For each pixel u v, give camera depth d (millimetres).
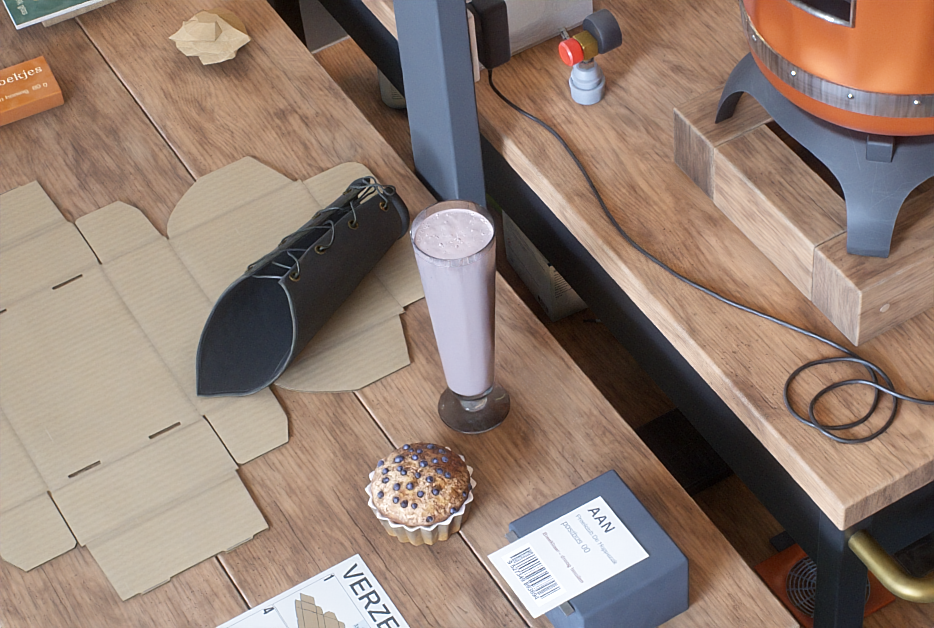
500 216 2729
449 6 2074
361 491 2038
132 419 2113
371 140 2355
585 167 2217
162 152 2366
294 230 2268
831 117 1936
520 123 2268
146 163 2356
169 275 2238
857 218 1985
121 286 2233
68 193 2334
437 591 1956
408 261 2227
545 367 2123
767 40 1937
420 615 1941
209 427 2099
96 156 2370
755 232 2114
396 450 2004
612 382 2536
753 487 2119
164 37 2494
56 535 2026
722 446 2144
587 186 2199
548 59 2331
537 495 2020
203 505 2037
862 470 1937
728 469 2418
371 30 2543
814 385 2005
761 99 2048
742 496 2413
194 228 2281
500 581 1959
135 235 2280
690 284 2097
